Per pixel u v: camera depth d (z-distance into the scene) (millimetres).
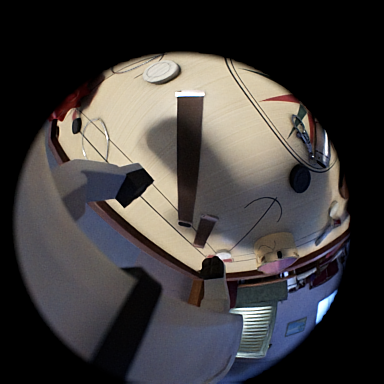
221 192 92
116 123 52
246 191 82
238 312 512
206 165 77
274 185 64
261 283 501
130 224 195
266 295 454
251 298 532
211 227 134
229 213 108
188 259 250
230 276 256
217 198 99
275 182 61
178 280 407
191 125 52
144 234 210
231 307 442
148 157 82
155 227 175
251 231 118
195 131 55
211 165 75
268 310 345
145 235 212
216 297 61
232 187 84
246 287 638
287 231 92
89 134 55
